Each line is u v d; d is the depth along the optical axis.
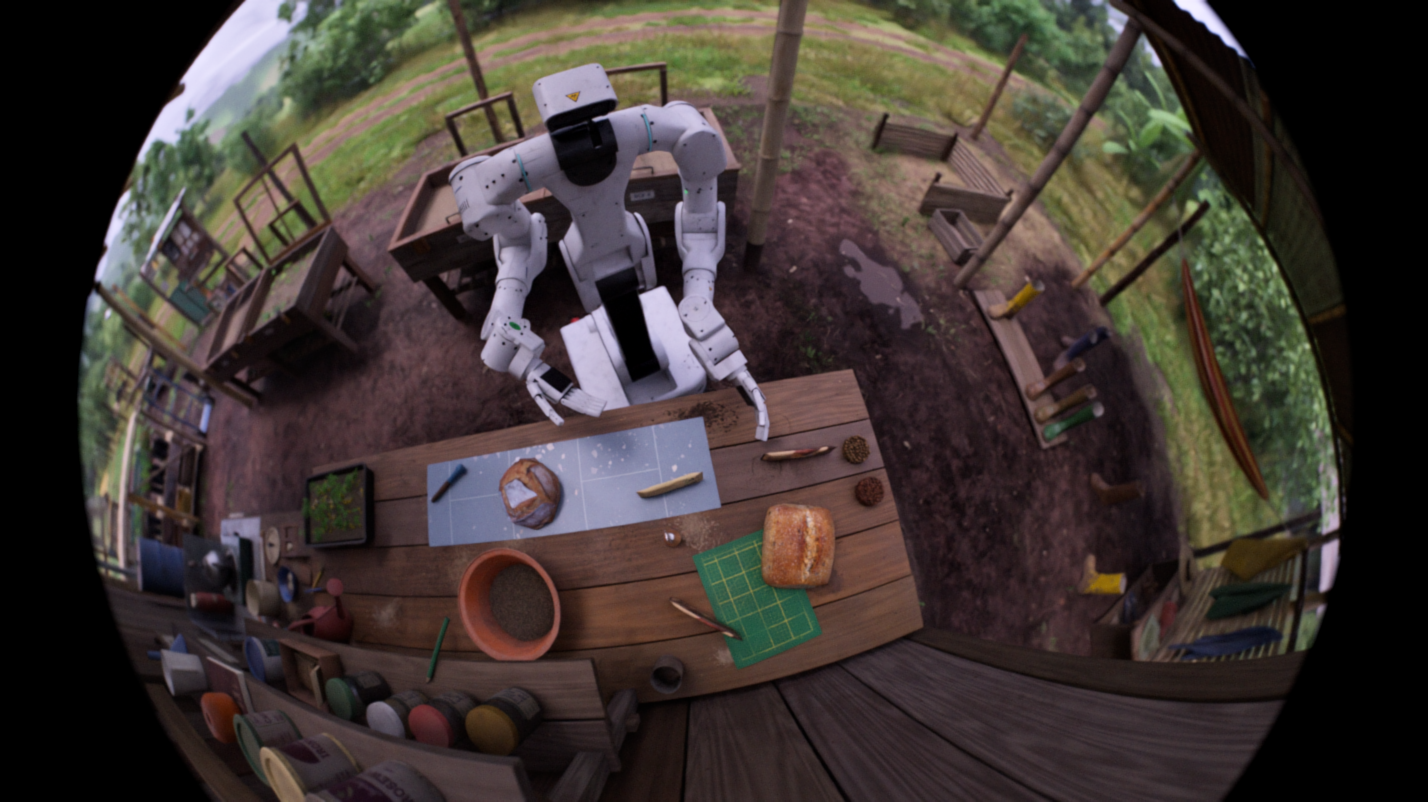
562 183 0.588
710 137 0.621
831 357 1.998
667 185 1.527
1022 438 1.884
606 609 0.793
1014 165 3.316
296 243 1.405
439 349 1.922
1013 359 2.017
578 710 0.444
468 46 1.703
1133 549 1.603
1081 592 1.491
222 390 1.304
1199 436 2.024
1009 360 2.011
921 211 2.513
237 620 0.581
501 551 0.736
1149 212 1.361
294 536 0.803
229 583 0.560
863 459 0.921
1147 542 1.616
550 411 0.671
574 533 0.853
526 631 0.742
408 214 1.411
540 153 0.518
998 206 2.447
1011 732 0.277
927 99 3.750
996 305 2.110
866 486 0.893
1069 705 0.254
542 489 0.820
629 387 1.646
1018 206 1.516
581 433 0.943
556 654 0.743
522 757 0.398
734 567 0.841
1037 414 1.842
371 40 4.079
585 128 0.526
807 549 0.765
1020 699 0.337
